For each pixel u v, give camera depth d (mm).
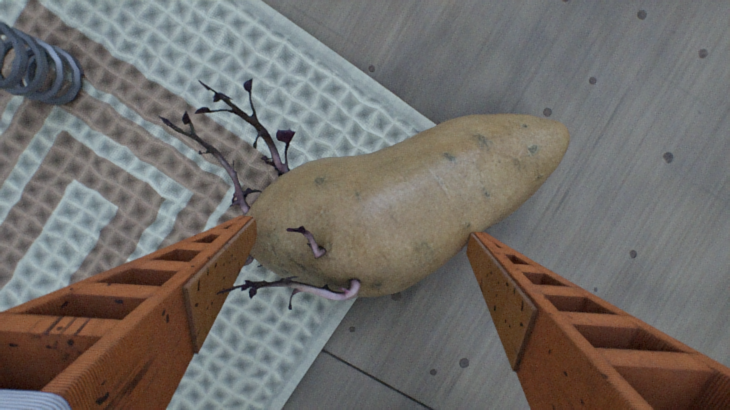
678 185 153
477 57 147
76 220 142
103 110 140
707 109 151
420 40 146
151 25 139
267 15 140
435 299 152
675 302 155
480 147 103
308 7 144
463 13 146
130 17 139
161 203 143
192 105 141
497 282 81
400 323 152
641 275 154
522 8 147
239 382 148
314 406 153
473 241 99
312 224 97
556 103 149
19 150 140
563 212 152
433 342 153
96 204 142
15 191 141
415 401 155
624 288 154
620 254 153
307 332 148
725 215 154
